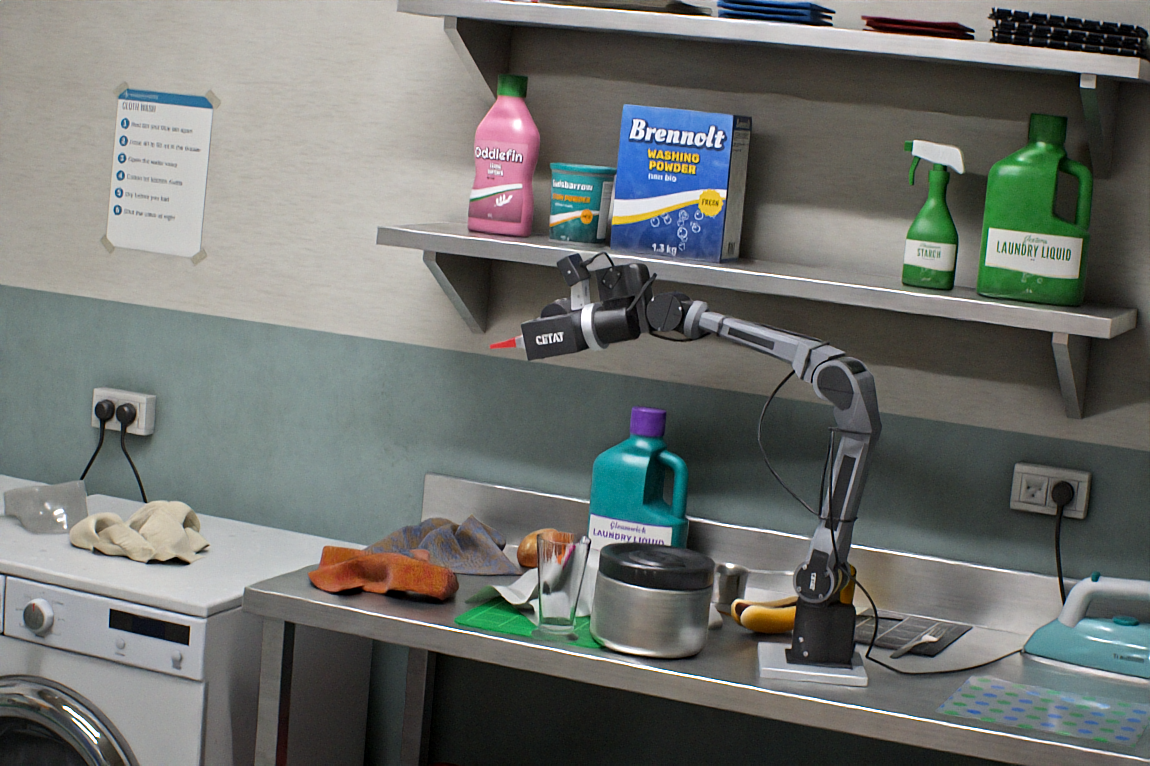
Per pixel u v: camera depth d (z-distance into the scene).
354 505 3.984
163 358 4.115
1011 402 3.513
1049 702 3.101
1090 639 3.301
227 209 4.035
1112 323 3.194
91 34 4.120
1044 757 2.905
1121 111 3.406
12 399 4.259
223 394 4.071
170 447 4.126
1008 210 3.309
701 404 3.715
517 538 3.841
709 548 3.707
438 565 3.595
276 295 4.010
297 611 3.326
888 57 3.495
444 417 3.900
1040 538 3.512
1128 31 3.171
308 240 3.976
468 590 3.480
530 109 3.789
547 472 3.833
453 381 3.888
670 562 3.189
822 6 3.577
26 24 4.177
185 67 4.046
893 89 3.544
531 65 3.782
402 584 3.365
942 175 3.381
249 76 3.995
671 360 3.729
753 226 3.654
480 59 3.688
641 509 3.593
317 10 3.931
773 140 3.628
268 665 3.390
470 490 3.868
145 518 3.670
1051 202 3.290
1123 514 3.457
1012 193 3.304
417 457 3.927
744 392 3.684
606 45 3.726
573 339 3.228
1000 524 3.536
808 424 3.646
